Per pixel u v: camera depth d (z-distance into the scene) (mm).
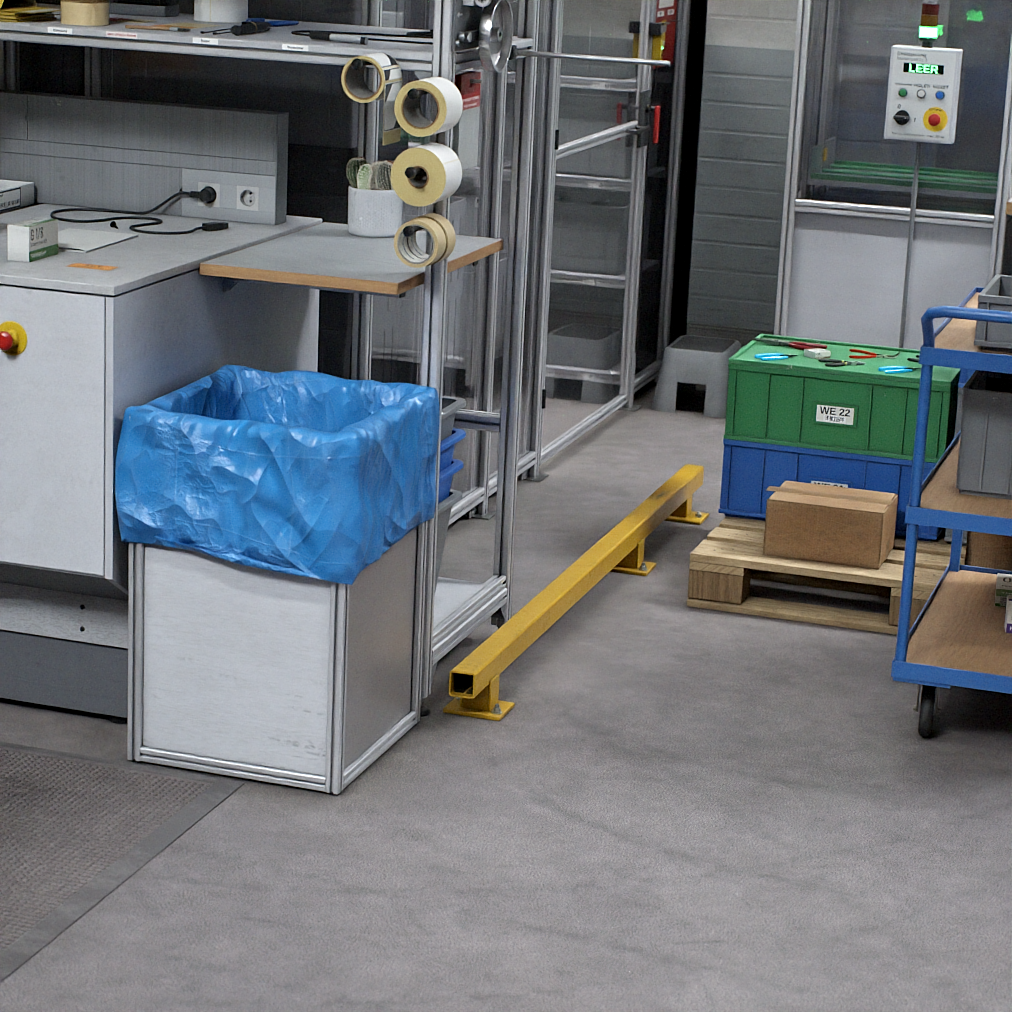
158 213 5939
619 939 4484
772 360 6753
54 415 5092
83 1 5505
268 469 4951
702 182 8935
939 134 8031
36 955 4315
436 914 4554
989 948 4517
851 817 5107
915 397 6589
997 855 4945
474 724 5548
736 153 8871
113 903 4538
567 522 7250
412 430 5219
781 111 8786
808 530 6418
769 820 5072
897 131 8071
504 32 5394
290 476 4942
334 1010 4163
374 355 6478
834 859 4888
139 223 5789
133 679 5188
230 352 5573
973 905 4701
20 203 5948
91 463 5091
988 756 5495
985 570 6195
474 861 4800
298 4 6082
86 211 5933
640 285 8656
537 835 4940
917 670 5428
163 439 5006
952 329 5539
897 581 6303
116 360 5034
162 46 5401
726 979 4344
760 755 5437
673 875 4776
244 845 4826
